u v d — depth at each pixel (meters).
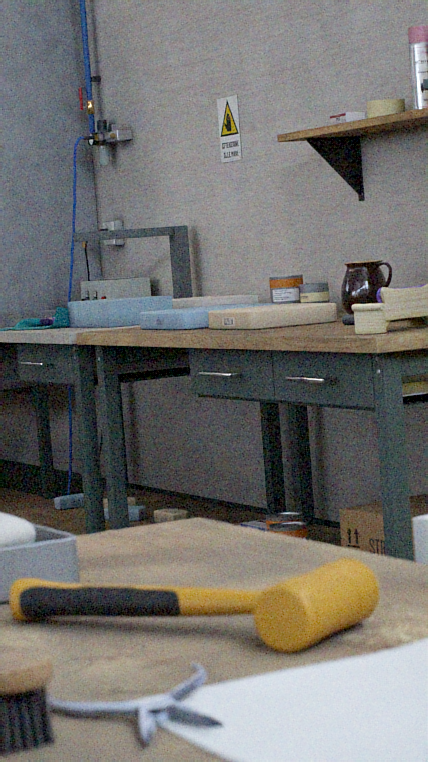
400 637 1.352
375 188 5.183
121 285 6.406
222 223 6.020
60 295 6.838
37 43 6.762
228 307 4.941
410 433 5.150
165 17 6.237
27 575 1.608
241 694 1.207
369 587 1.387
